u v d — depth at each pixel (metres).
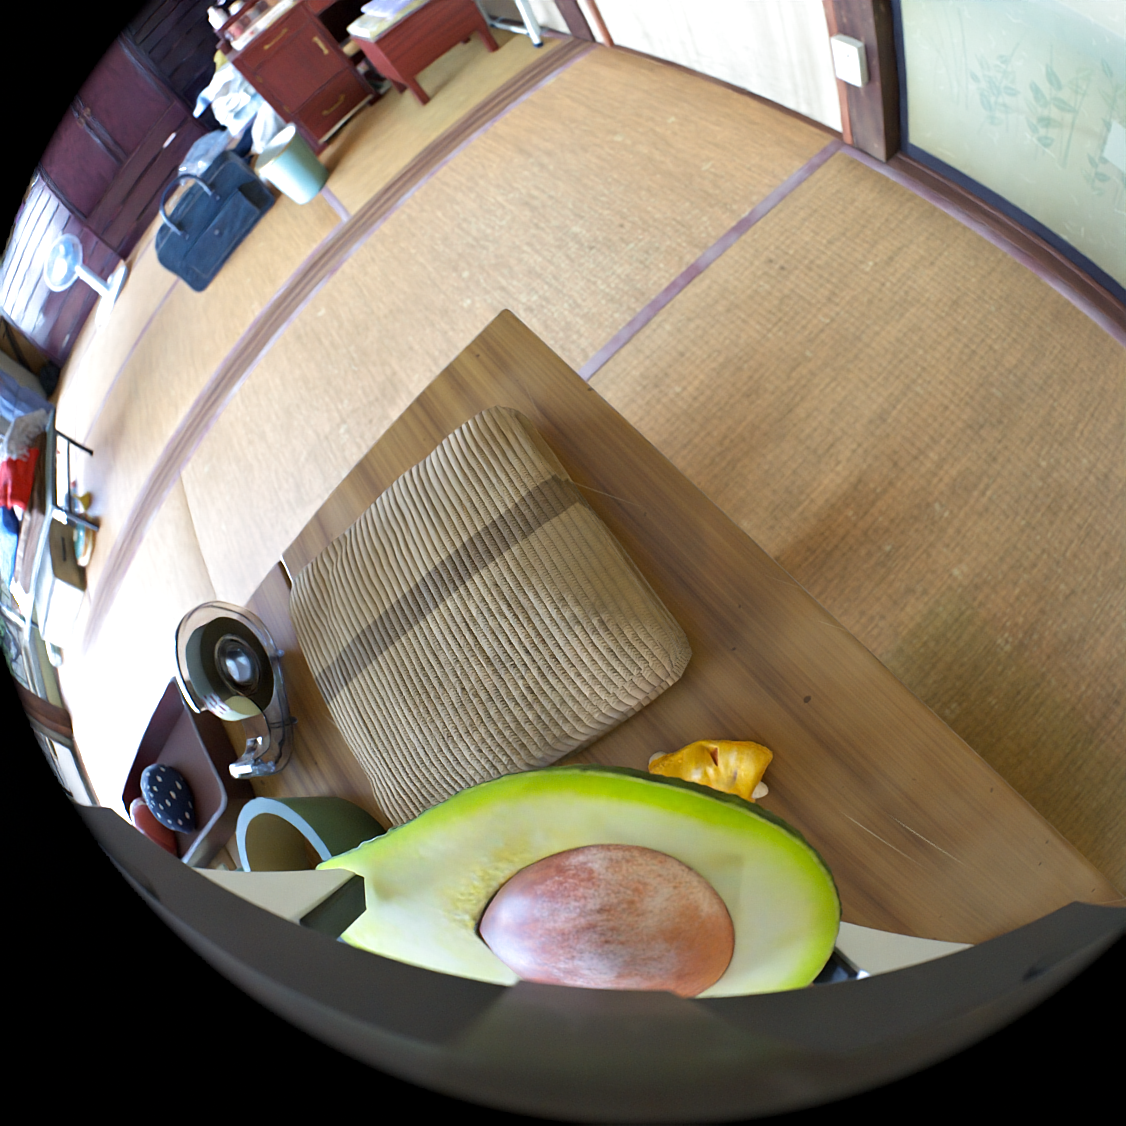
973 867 0.180
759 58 1.163
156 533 1.442
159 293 1.988
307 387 1.387
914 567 0.880
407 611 0.246
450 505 0.260
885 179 1.125
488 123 1.546
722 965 0.071
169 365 1.716
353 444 1.271
